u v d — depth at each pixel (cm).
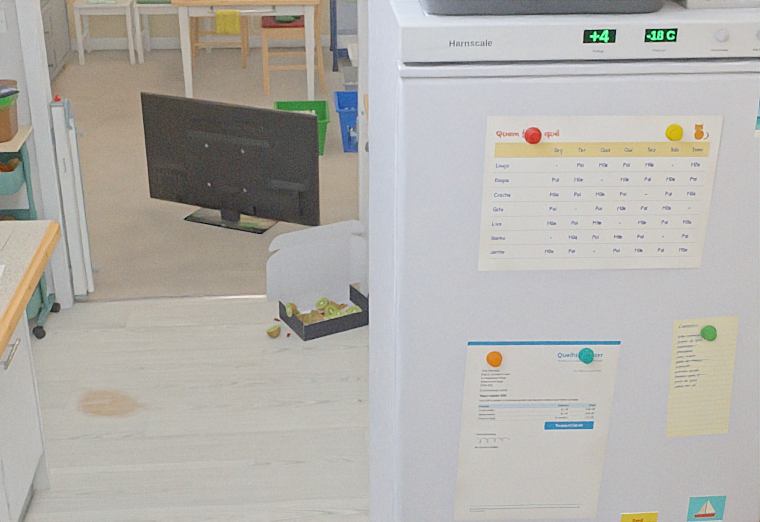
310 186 510.6
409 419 150.1
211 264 491.8
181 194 540.3
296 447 360.5
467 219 138.3
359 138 433.0
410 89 130.7
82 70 800.3
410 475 153.9
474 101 132.0
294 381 399.0
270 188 517.5
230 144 517.0
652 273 143.7
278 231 526.8
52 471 347.7
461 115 132.6
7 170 415.7
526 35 129.4
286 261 435.2
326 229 437.2
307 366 409.0
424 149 134.0
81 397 388.3
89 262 449.7
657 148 136.4
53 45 743.8
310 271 443.2
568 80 132.0
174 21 853.0
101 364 409.6
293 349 420.8
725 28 131.0
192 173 532.6
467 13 131.6
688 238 141.9
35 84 412.1
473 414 150.5
